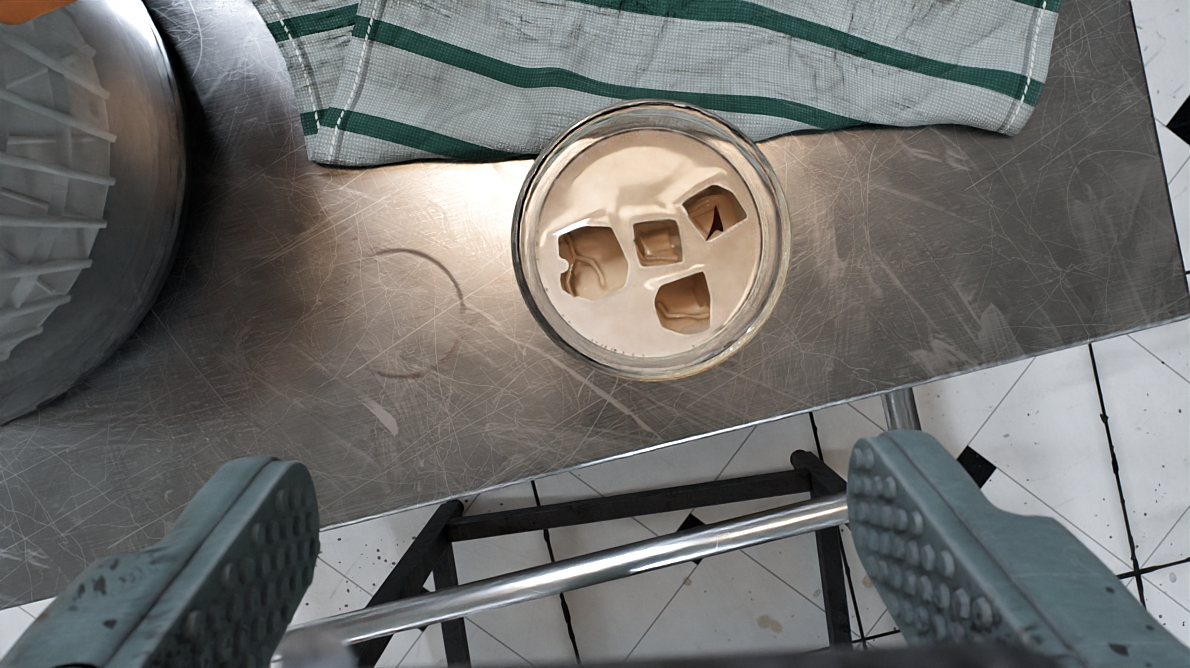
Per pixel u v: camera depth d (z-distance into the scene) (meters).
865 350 0.367
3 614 1.269
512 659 1.279
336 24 0.355
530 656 1.279
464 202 0.362
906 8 0.355
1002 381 1.257
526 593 0.391
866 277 0.365
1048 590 0.078
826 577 1.136
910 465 0.105
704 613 1.277
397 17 0.351
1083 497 1.270
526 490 1.262
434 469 0.369
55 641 0.075
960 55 0.355
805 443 1.261
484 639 1.277
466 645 1.156
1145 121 0.362
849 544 1.272
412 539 1.266
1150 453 1.266
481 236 0.363
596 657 1.280
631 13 0.354
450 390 0.367
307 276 0.363
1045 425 1.262
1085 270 0.366
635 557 0.391
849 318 0.366
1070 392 1.259
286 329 0.365
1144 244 0.365
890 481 0.104
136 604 0.080
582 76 0.349
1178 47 1.227
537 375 0.367
